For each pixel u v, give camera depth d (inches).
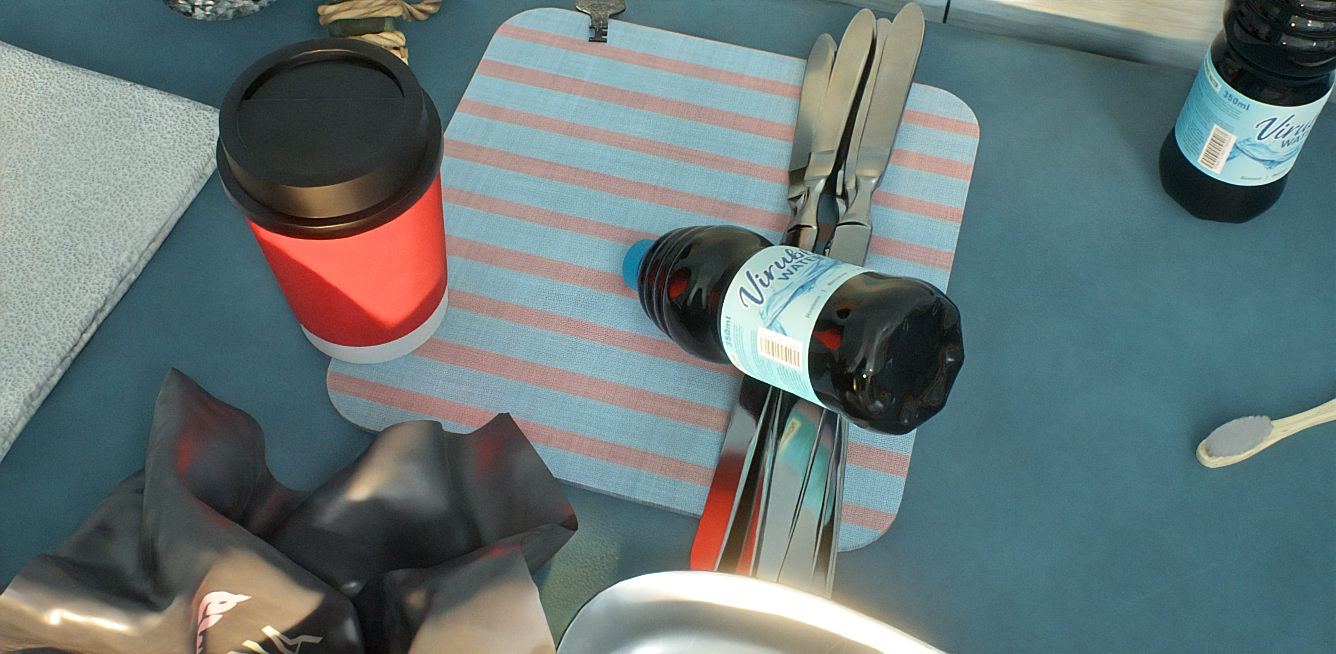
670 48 29.13
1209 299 25.91
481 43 29.36
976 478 23.77
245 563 19.22
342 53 22.27
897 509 23.25
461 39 29.42
